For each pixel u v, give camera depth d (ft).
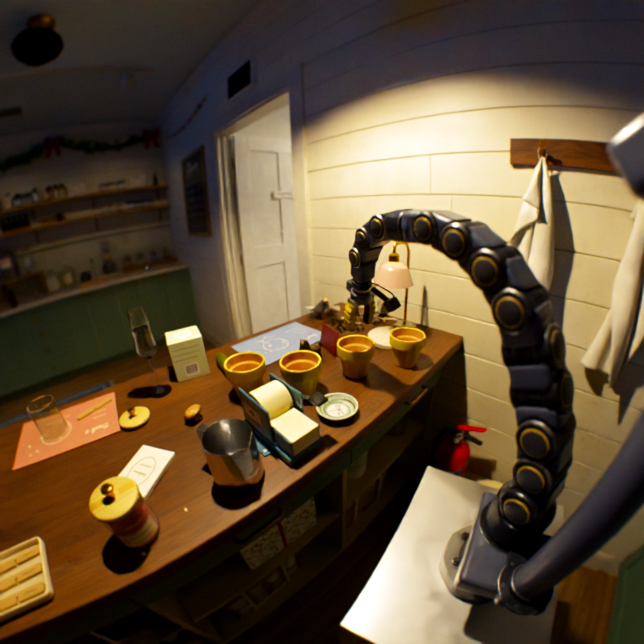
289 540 2.301
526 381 0.909
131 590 0.803
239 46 4.404
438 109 2.510
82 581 0.721
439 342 3.042
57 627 0.496
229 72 4.895
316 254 4.617
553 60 1.499
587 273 1.991
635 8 0.698
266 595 2.385
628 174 0.352
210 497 1.344
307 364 2.357
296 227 4.710
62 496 1.143
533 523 0.829
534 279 0.913
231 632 1.943
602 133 1.490
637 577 1.306
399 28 2.357
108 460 1.498
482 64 1.982
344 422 1.946
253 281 7.731
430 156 2.789
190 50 4.590
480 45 1.895
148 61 4.553
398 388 2.296
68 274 7.522
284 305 8.729
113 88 5.247
